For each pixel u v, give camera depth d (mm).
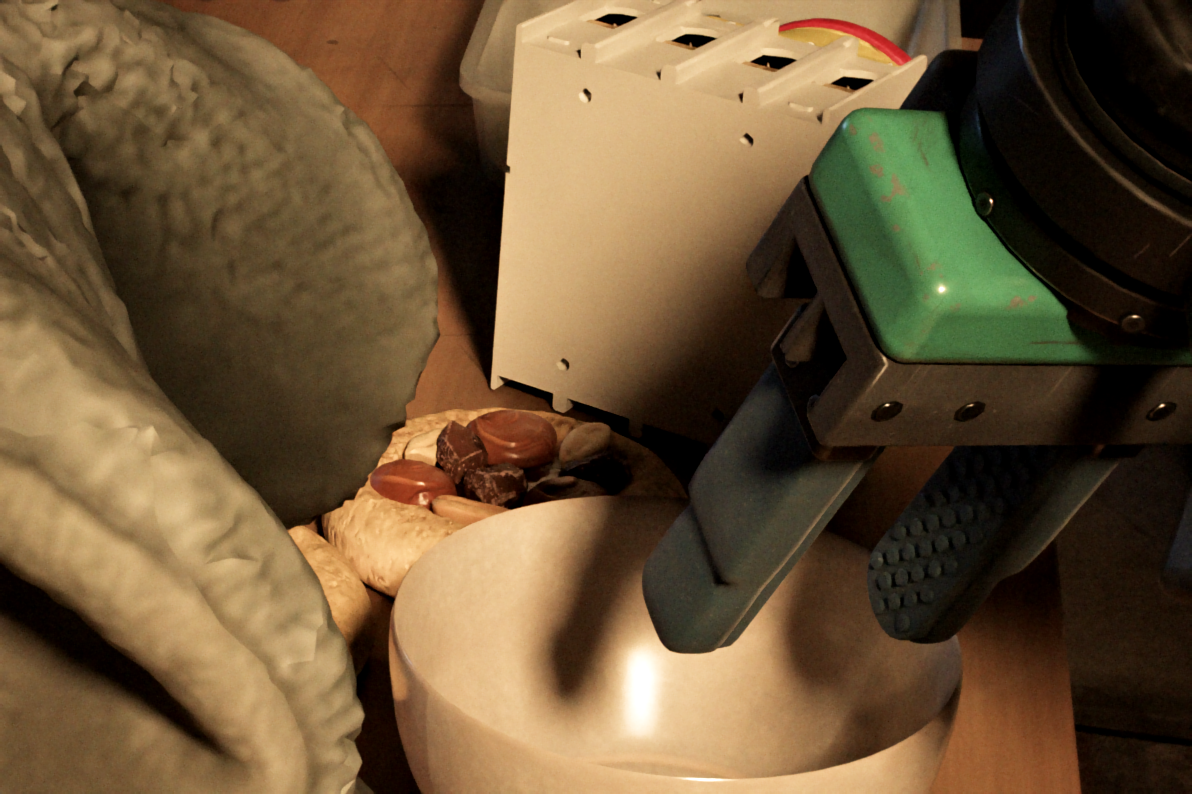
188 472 289
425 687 524
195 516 290
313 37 966
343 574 628
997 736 621
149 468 288
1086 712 2153
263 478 422
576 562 591
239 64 403
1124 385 460
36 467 288
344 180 407
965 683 639
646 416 725
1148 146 463
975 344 436
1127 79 416
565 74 706
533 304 732
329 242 405
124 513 288
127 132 382
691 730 594
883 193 435
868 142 439
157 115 384
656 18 721
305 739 301
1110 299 430
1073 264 429
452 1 1008
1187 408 471
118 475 287
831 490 474
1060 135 418
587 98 708
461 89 934
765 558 485
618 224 712
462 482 674
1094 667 2210
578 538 590
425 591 564
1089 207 419
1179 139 418
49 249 345
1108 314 432
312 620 299
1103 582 2326
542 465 685
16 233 314
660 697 595
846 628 583
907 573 525
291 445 419
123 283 394
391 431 426
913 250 429
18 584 315
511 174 723
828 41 752
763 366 704
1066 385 455
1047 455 492
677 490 677
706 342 710
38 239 342
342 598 619
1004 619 665
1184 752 2108
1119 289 429
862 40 760
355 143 410
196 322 400
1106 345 447
